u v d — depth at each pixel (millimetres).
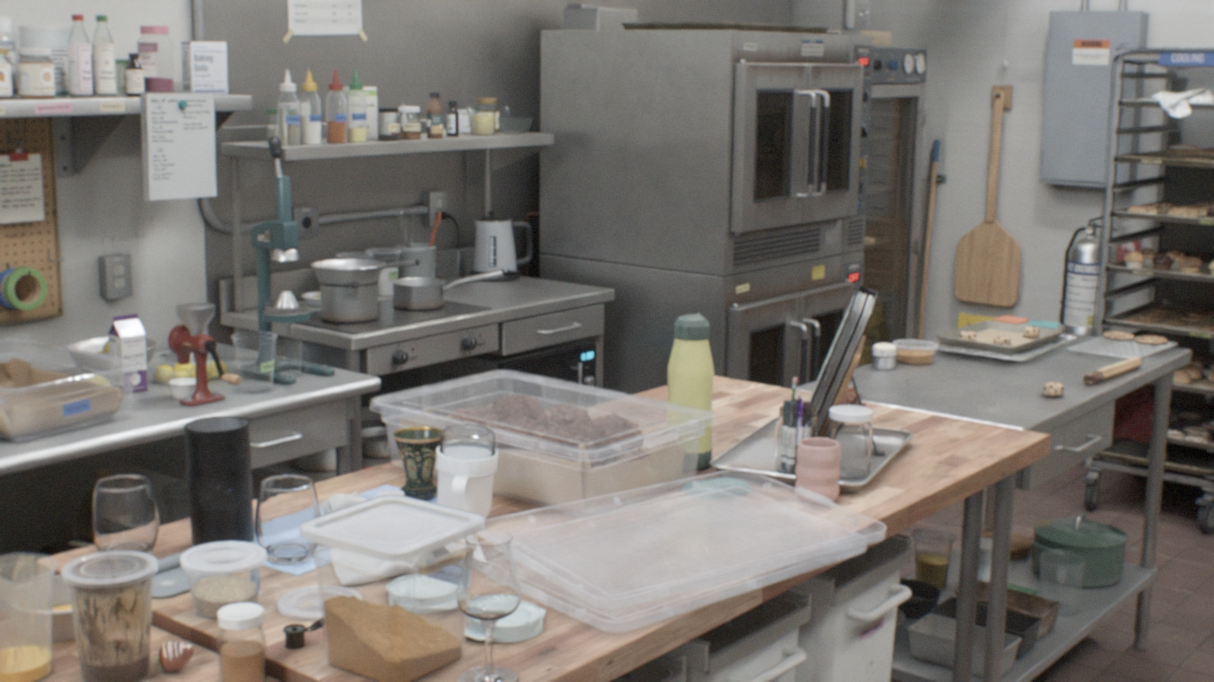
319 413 3872
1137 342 4107
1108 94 5900
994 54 6310
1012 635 3535
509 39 5417
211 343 3629
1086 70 5943
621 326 5205
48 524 4173
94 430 3394
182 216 4398
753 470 2726
